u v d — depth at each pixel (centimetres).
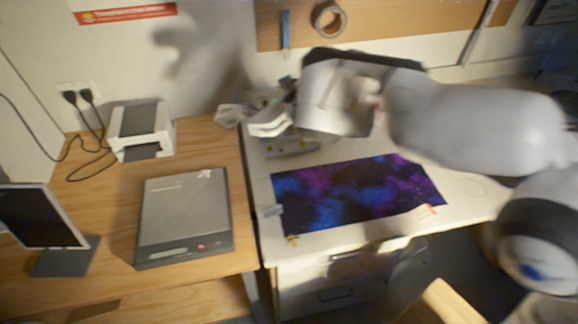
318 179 105.9
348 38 116.6
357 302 152.0
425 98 38.1
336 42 116.7
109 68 106.9
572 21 131.2
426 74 42.7
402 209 97.9
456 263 178.8
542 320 40.1
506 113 31.3
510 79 148.0
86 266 83.8
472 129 33.1
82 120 119.3
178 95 120.7
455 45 132.9
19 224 75.4
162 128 104.5
